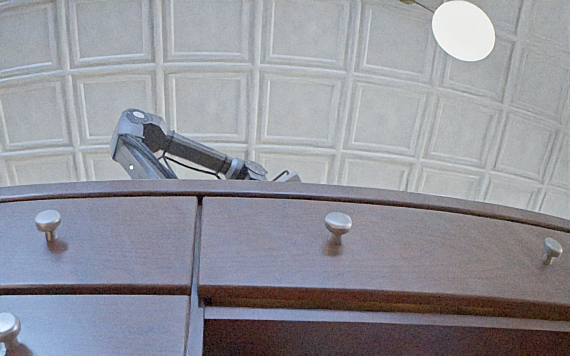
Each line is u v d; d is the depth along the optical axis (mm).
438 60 2696
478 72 2718
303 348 541
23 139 3275
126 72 2922
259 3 2523
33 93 2997
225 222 580
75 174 3526
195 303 522
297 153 3386
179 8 2576
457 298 512
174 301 495
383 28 2591
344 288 511
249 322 511
